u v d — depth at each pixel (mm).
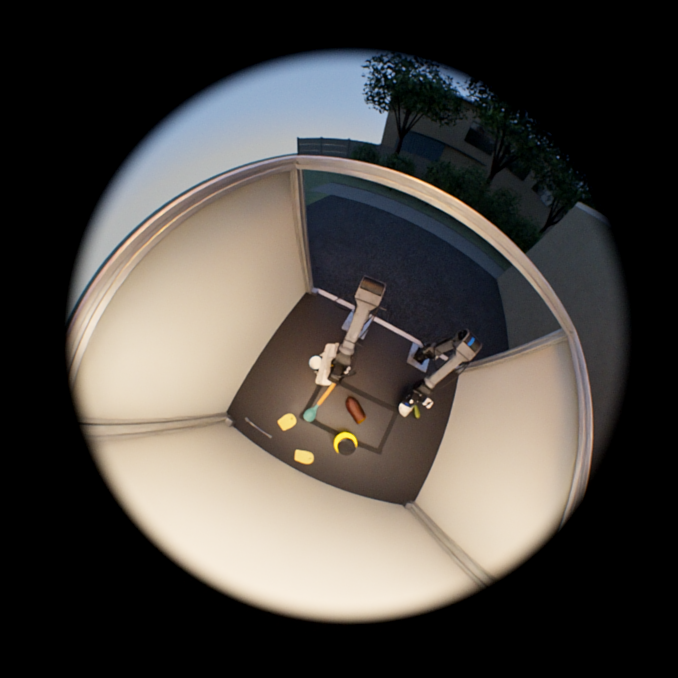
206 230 212
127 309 103
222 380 500
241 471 329
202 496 145
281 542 146
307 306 882
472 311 2189
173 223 120
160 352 207
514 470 219
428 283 2233
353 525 295
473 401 616
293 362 745
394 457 617
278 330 799
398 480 564
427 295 2114
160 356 208
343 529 265
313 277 1932
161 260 145
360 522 319
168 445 187
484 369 642
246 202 260
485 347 1931
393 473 580
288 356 753
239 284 409
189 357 309
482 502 236
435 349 652
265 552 101
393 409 719
